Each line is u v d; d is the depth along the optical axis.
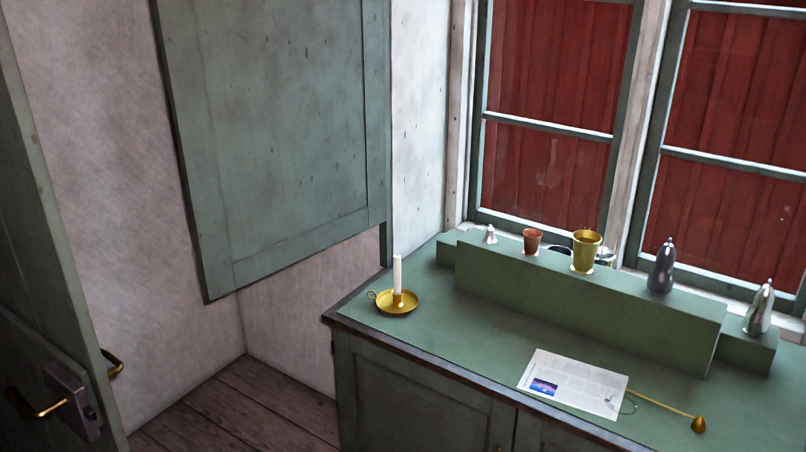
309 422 2.420
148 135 2.084
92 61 1.854
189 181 1.331
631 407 1.432
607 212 1.923
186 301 2.423
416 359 1.605
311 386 2.588
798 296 1.691
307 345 2.486
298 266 2.317
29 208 0.932
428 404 1.664
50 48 1.741
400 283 1.761
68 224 1.928
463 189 2.180
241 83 1.348
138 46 1.966
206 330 2.556
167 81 1.237
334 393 2.510
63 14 1.746
